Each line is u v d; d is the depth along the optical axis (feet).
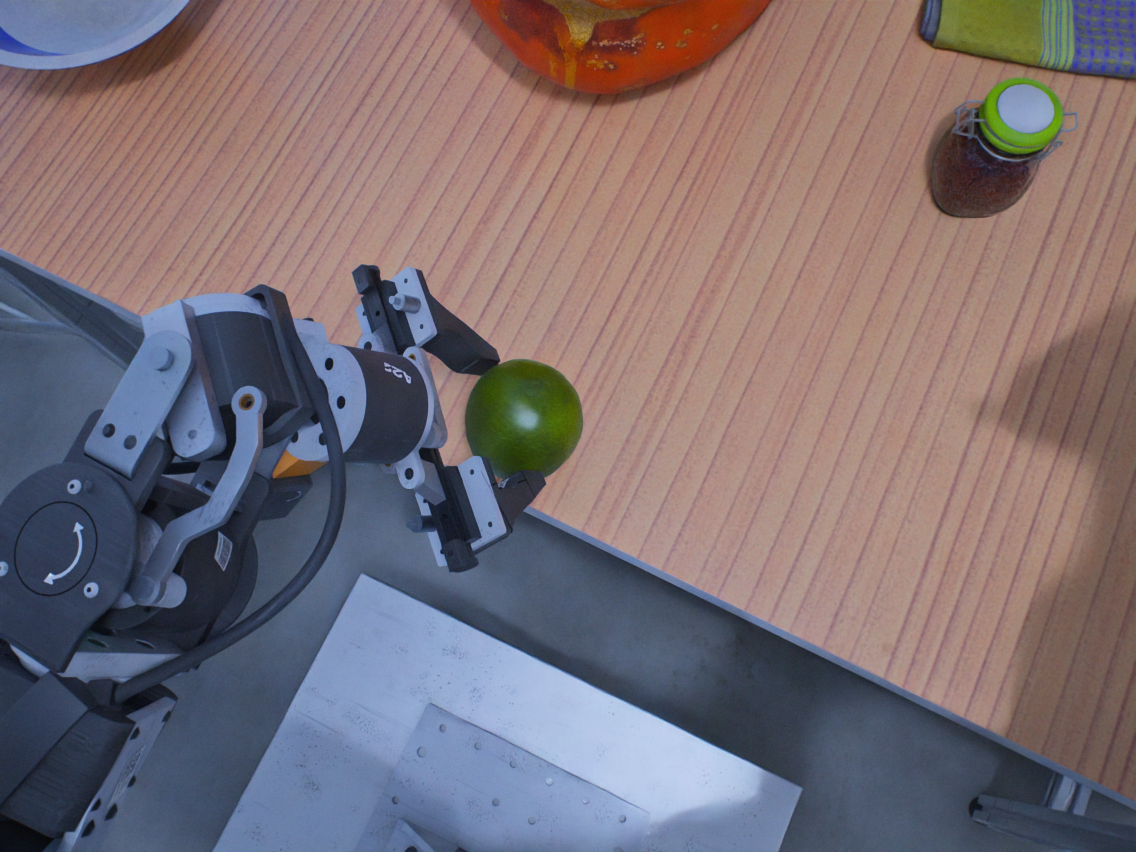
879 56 2.229
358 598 2.905
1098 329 2.040
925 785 4.211
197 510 1.194
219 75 2.222
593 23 1.866
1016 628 1.870
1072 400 1.997
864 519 1.930
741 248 2.096
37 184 2.146
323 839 2.720
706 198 2.129
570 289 2.070
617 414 1.993
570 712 2.812
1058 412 1.990
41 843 1.222
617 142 2.169
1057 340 2.034
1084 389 2.004
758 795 2.747
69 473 1.181
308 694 2.829
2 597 1.160
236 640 1.239
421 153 2.163
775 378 2.013
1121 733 1.815
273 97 2.205
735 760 2.774
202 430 1.185
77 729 1.163
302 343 1.465
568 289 2.070
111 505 1.158
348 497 4.576
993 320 2.047
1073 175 2.142
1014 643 1.862
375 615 2.891
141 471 1.170
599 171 2.149
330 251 2.097
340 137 2.175
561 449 1.789
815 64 2.223
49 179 2.149
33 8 2.164
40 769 1.166
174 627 1.333
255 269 2.086
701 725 4.284
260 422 1.213
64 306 2.956
